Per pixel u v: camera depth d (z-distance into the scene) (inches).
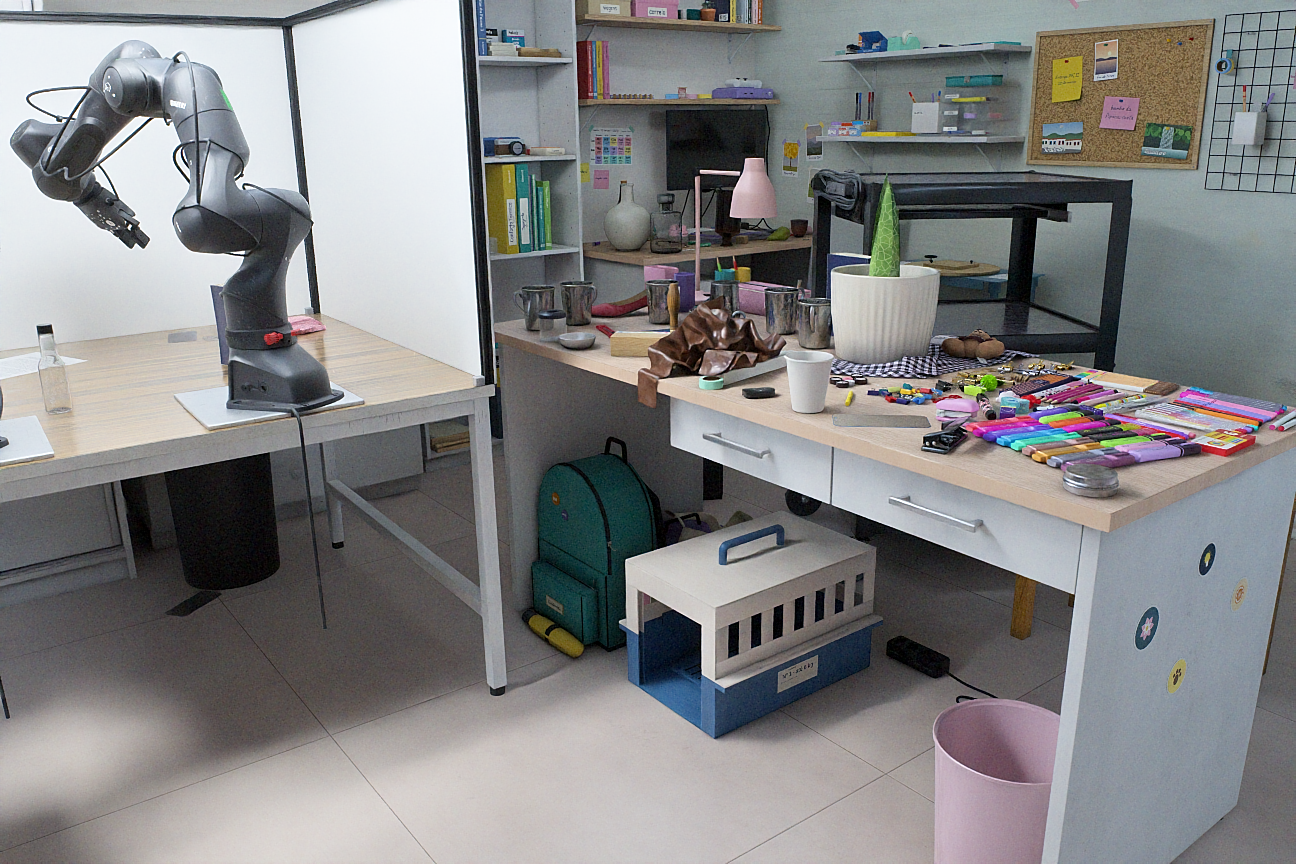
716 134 169.23
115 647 98.41
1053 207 111.35
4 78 92.91
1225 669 64.86
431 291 88.41
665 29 166.18
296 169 110.13
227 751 81.61
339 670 93.85
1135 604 54.60
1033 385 69.88
